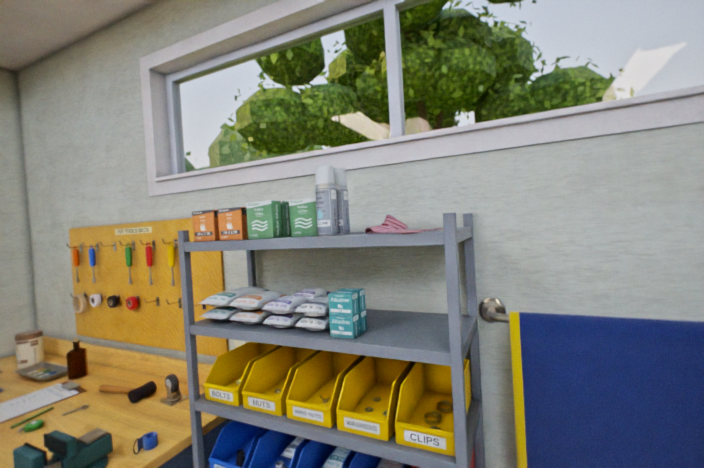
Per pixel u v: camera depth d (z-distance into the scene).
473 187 1.062
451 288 0.754
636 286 0.900
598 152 0.922
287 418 0.992
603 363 0.847
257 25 1.380
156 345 1.725
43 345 2.150
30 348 1.902
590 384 0.859
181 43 1.568
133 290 1.785
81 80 1.928
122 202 1.816
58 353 2.077
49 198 2.127
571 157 0.949
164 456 1.092
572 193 0.952
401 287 1.175
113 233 1.838
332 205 0.921
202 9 1.513
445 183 1.097
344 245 0.865
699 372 0.771
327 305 0.967
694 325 0.781
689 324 0.785
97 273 1.917
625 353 0.827
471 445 0.835
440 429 0.892
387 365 1.152
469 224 1.024
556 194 0.968
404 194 1.157
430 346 0.810
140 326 1.773
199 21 1.524
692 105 0.832
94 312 1.946
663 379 0.798
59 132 2.047
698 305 0.849
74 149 1.987
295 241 0.928
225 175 1.488
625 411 0.832
